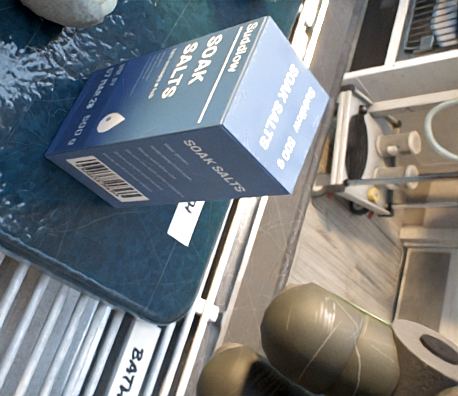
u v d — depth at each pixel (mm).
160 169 263
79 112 299
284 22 464
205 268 385
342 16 592
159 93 254
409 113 2395
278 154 236
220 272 442
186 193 278
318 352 74
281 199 501
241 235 478
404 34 2246
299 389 87
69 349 484
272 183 239
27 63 293
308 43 552
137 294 340
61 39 308
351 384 73
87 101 301
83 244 314
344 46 591
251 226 476
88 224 317
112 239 328
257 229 474
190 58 254
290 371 76
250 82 222
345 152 2038
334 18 579
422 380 71
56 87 305
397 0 2447
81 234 313
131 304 339
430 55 2101
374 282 2519
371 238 2514
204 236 385
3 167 281
